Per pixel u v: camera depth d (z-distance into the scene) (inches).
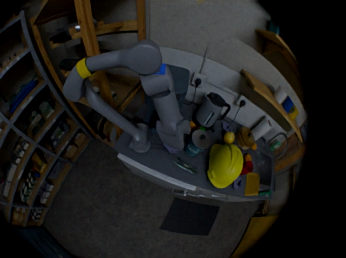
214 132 23.17
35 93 20.96
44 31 18.53
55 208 33.12
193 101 29.57
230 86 18.92
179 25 15.08
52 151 37.18
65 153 47.14
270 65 6.98
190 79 24.63
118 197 42.60
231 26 8.52
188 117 26.40
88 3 5.43
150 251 22.16
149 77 8.29
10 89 16.43
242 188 13.02
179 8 11.45
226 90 20.45
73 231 26.16
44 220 24.14
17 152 20.55
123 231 30.85
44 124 29.29
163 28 17.33
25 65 19.53
